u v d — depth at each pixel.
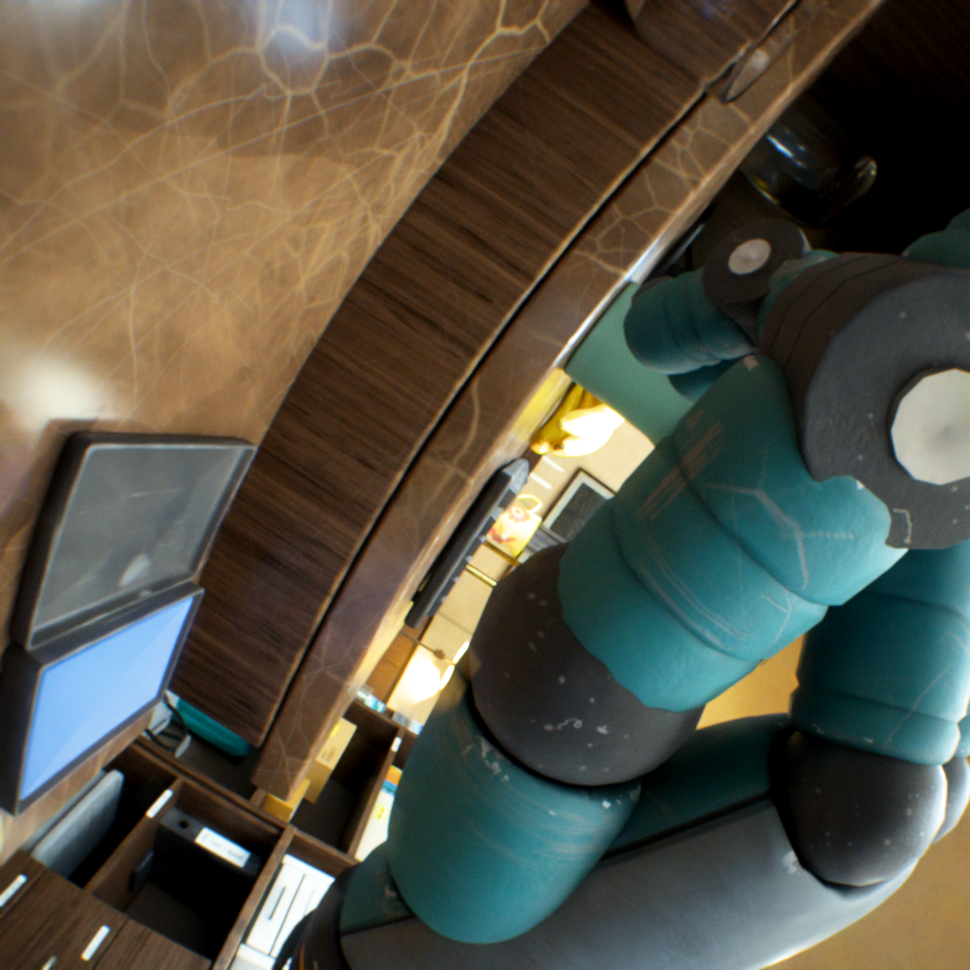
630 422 0.307
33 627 0.117
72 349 0.089
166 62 0.061
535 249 0.215
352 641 0.275
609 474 4.425
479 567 4.577
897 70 0.256
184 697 0.271
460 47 0.131
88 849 1.165
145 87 0.061
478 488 0.331
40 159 0.054
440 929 0.062
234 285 0.133
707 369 0.083
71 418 0.102
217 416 0.174
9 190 0.053
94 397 0.106
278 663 0.272
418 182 0.185
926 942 1.572
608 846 0.051
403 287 0.213
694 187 0.211
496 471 0.421
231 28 0.066
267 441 0.230
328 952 0.091
